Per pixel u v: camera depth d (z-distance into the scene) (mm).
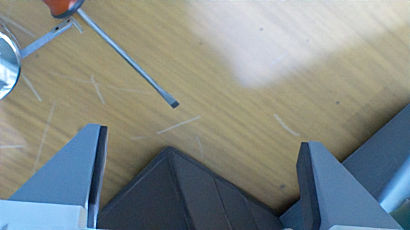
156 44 372
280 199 447
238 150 420
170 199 374
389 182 400
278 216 455
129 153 406
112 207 407
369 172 412
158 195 383
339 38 392
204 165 421
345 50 397
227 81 393
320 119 420
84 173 201
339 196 203
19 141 387
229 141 415
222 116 405
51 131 388
